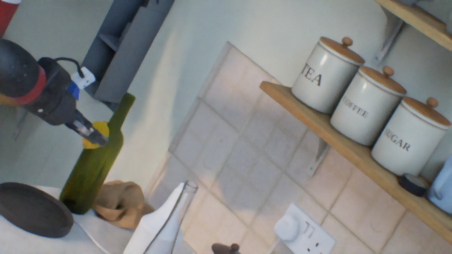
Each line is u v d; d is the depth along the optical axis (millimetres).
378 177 1950
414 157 1989
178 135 2575
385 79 2070
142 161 2657
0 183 2310
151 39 2681
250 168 2409
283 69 2392
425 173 2112
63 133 2878
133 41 2647
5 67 1873
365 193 2193
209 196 2482
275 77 2405
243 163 2425
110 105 2760
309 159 2302
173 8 2655
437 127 1973
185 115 2578
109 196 2424
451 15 1957
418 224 2100
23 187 2307
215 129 2497
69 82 1994
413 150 1984
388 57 2208
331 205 2247
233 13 2517
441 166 2090
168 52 2647
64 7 2947
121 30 2735
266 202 2366
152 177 2618
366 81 2053
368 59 2241
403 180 1948
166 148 2607
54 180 2877
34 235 2170
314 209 2275
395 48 2199
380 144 2019
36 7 3033
